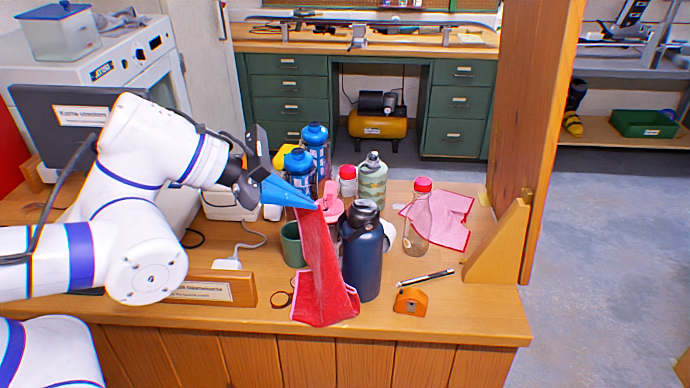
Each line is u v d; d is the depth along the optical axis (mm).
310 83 2910
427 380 1086
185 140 639
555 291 2234
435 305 972
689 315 2115
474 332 914
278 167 1193
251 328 945
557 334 2018
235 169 706
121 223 554
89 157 1031
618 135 3213
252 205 698
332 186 941
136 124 599
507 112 1048
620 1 3041
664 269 2370
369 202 876
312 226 872
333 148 3236
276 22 3207
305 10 2955
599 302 2177
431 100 2929
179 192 1230
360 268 909
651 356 1928
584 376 1846
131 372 1148
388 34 2763
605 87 3407
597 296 2209
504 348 991
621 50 3039
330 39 2894
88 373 724
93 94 946
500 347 989
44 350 699
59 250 494
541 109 804
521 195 955
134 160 613
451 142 3107
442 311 959
